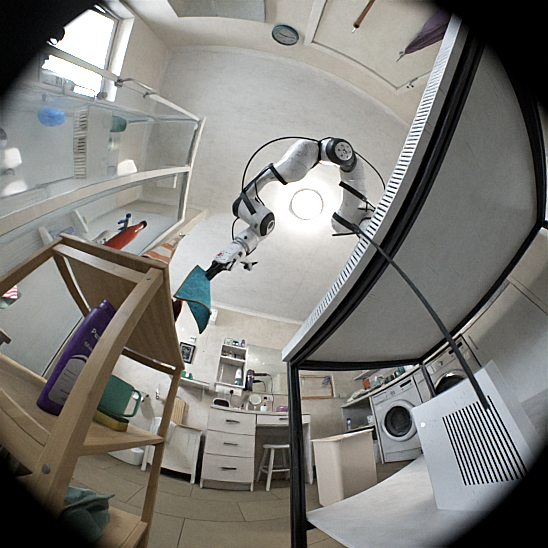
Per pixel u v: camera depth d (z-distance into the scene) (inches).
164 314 13.82
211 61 25.43
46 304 12.62
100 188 13.71
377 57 13.10
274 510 13.09
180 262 84.80
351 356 27.42
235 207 24.03
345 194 23.32
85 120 6.57
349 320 20.57
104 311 8.02
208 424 38.29
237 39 17.38
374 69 17.92
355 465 16.32
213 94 36.09
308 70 29.05
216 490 20.46
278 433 52.18
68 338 11.83
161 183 56.92
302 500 7.85
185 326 82.94
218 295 98.66
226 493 19.65
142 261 10.36
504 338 13.01
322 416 62.97
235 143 51.02
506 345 11.97
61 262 8.67
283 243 78.42
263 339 93.77
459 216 10.48
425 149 7.02
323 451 23.20
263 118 44.49
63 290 16.57
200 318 20.49
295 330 106.21
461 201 9.37
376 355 28.45
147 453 23.65
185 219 54.35
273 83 34.11
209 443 32.93
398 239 12.14
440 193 9.63
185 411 49.31
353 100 35.55
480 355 18.38
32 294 11.31
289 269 87.09
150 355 20.69
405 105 25.96
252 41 18.33
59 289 16.08
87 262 8.26
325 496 14.23
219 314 97.67
